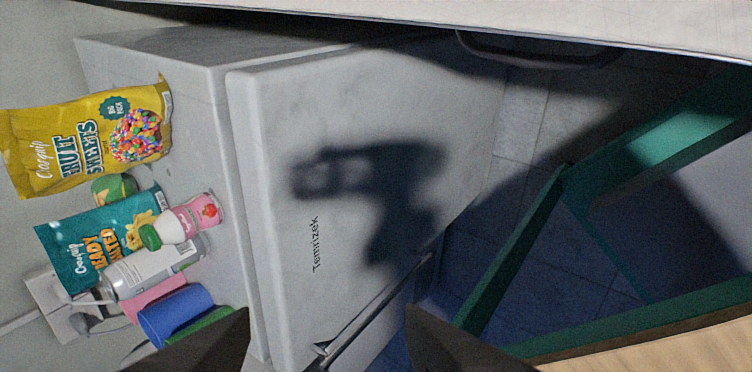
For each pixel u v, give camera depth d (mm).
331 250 542
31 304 673
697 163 626
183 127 450
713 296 232
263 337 580
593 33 165
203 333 82
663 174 677
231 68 392
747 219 609
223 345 82
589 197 854
